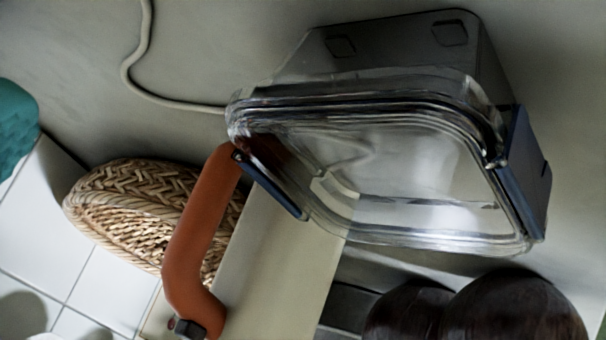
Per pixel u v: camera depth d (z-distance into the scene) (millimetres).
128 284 821
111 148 637
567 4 273
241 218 484
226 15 367
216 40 394
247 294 429
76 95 548
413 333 605
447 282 647
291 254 444
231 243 474
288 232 447
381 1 312
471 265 582
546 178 303
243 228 471
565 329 500
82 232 710
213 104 473
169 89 476
